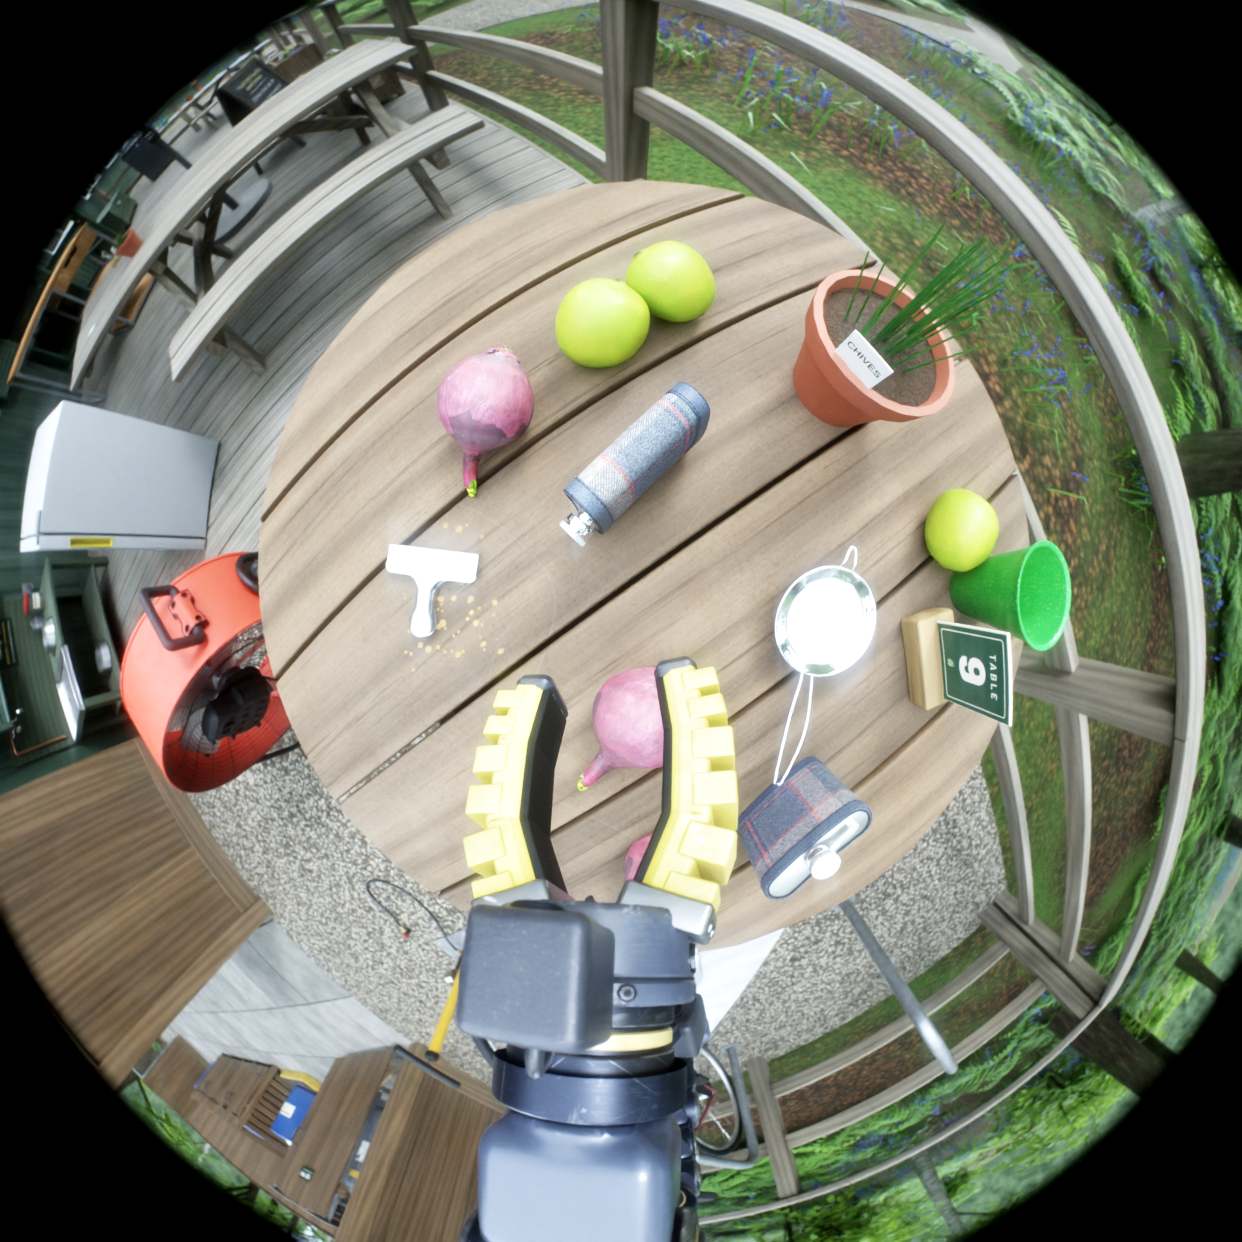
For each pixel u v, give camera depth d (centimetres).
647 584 32.8
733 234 29.5
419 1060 74.4
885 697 34.2
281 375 112.4
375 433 31.0
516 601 32.8
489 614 32.8
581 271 29.9
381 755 33.9
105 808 74.5
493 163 104.4
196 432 112.4
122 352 98.9
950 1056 60.9
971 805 135.3
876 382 20.8
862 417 26.7
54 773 50.6
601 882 35.4
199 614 58.3
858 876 36.2
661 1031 6.7
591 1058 5.7
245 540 118.9
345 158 96.5
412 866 35.1
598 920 7.7
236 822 131.0
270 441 115.3
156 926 68.6
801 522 32.5
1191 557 22.9
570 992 5.0
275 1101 123.1
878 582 33.1
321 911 135.8
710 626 33.2
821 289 21.2
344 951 138.6
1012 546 33.0
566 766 34.2
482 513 32.0
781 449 31.9
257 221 98.1
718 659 33.5
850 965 142.9
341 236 105.3
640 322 25.6
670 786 11.2
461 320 30.1
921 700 32.0
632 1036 6.3
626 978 6.8
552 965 5.4
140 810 95.3
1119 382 22.3
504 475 31.7
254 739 100.6
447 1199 55.3
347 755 33.9
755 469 32.0
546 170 105.7
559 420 31.7
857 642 30.9
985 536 26.2
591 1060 5.6
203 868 114.6
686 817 10.3
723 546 32.6
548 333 30.5
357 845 131.6
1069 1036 45.0
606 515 24.7
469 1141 103.8
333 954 139.1
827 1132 83.5
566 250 29.5
